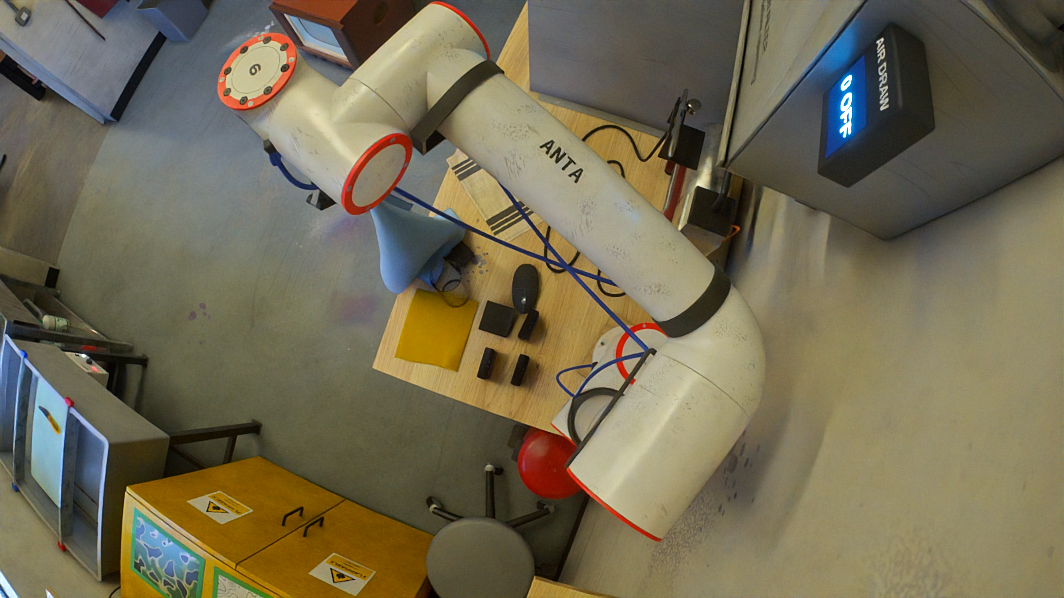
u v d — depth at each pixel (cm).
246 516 122.2
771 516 52.2
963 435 26.6
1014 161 23.5
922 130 19.8
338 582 110.4
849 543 35.7
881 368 41.3
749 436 67.6
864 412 41.8
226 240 201.7
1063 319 18.3
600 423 45.8
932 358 33.6
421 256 89.3
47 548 80.7
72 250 202.1
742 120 43.3
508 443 183.0
